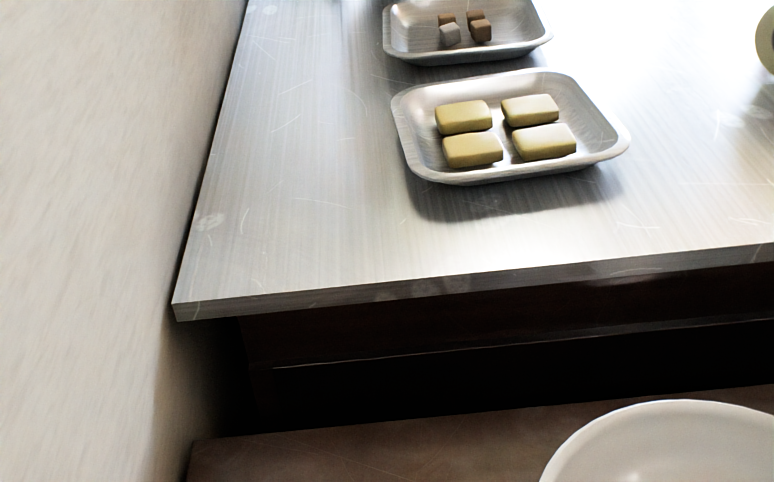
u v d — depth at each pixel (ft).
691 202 1.297
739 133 1.459
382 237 1.306
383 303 1.278
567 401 1.396
